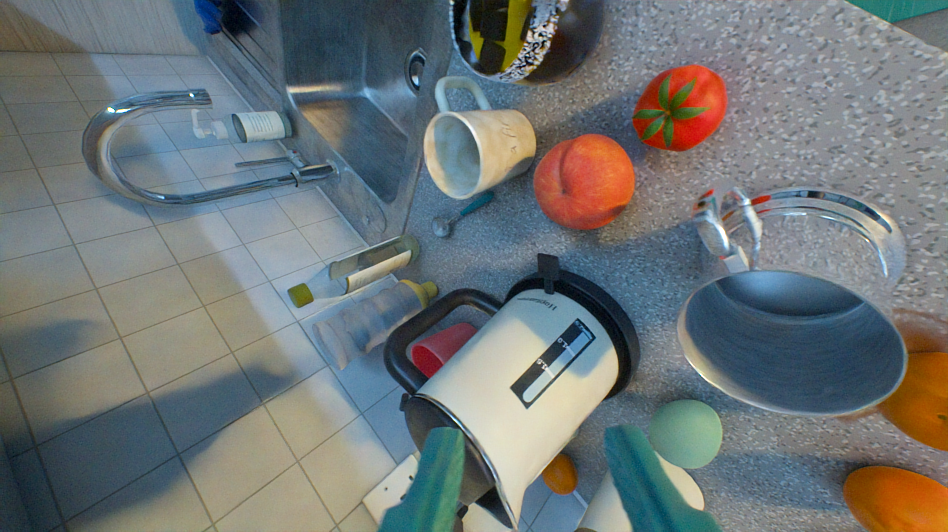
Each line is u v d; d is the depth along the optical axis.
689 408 0.316
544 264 0.354
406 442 0.519
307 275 0.633
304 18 0.615
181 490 0.402
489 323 0.359
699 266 0.289
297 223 0.697
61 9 0.723
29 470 0.371
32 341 0.438
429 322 0.373
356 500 0.454
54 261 0.502
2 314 0.444
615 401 0.419
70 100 0.687
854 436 0.263
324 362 0.548
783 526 0.334
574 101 0.305
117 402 0.430
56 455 0.384
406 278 0.665
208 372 0.484
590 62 0.283
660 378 0.361
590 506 0.382
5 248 0.490
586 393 0.315
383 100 0.756
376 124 0.741
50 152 0.604
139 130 0.701
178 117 0.760
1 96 0.638
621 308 0.355
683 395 0.350
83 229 0.544
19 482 0.363
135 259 0.543
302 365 0.534
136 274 0.530
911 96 0.182
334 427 0.497
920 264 0.204
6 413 0.391
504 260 0.452
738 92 0.228
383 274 0.557
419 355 0.568
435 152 0.341
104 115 0.384
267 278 0.602
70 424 0.404
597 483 0.512
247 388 0.489
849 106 0.198
